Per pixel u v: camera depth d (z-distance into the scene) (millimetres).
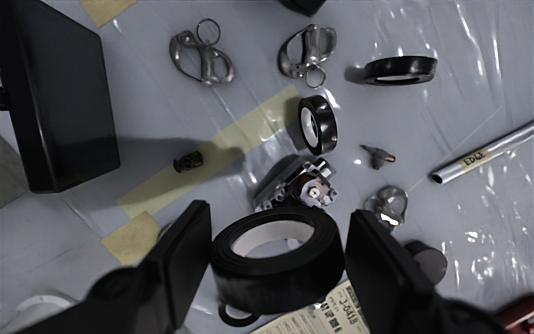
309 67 229
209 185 247
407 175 270
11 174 922
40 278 401
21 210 370
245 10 211
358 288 78
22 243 383
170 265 60
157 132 228
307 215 106
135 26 205
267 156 246
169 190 243
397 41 233
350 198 269
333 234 81
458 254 306
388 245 64
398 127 254
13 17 124
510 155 278
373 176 265
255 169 248
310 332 308
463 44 241
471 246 305
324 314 303
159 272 58
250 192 254
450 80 248
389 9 225
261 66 224
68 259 398
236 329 295
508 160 280
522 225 306
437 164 270
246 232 113
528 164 284
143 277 61
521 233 309
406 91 246
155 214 248
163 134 229
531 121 270
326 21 221
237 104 230
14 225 375
